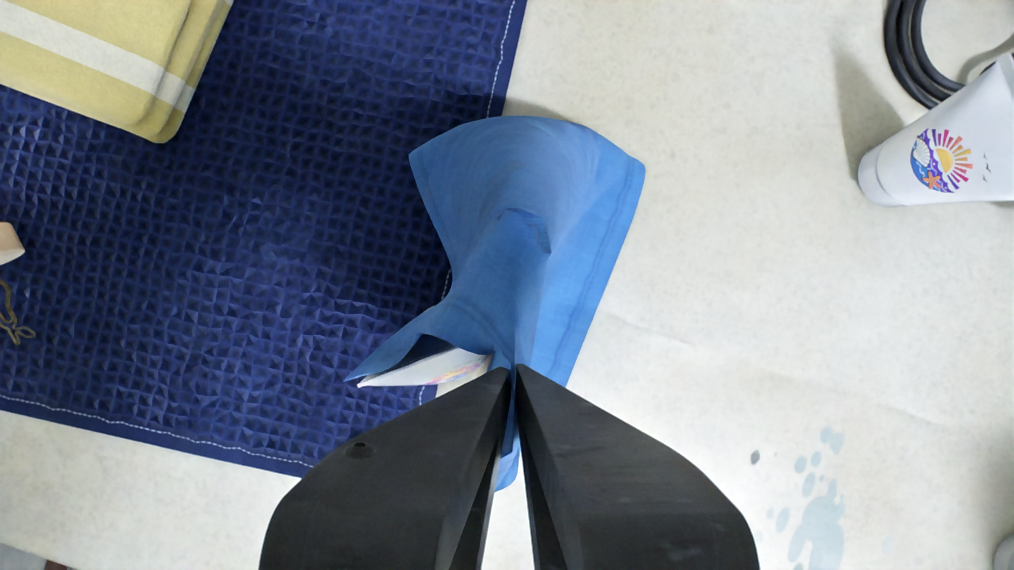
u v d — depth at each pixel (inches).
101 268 13.38
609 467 3.35
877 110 13.60
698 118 13.57
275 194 13.40
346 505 2.85
